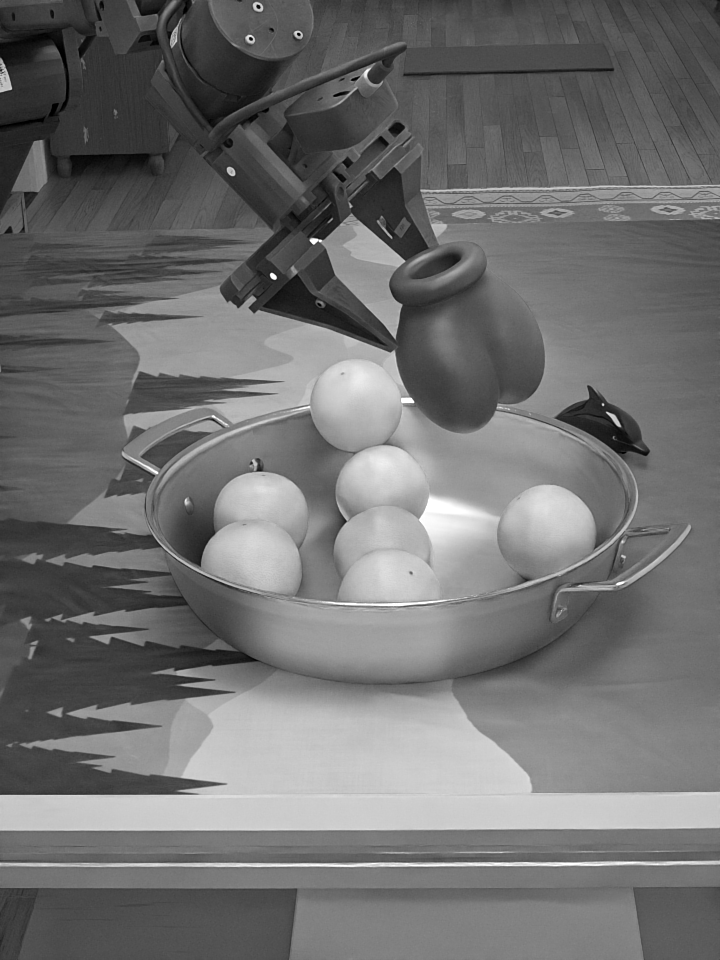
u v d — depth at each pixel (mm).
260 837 1016
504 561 1227
